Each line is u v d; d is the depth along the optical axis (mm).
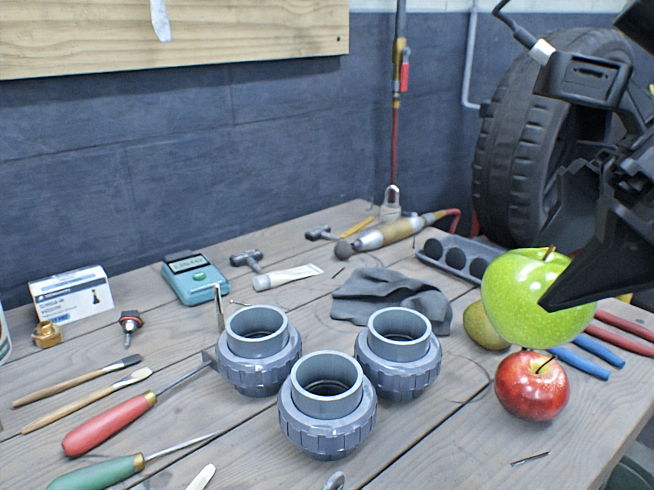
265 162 968
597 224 267
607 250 273
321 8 899
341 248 847
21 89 658
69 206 752
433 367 522
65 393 565
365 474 462
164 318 706
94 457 482
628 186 291
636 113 277
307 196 1074
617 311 711
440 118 1292
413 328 574
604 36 963
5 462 477
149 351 636
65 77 688
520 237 1046
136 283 799
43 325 651
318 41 920
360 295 730
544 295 296
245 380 526
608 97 271
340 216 1058
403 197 1304
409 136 1233
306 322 693
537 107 921
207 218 925
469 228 1596
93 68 685
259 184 977
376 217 1051
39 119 685
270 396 559
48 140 701
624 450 521
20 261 733
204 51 782
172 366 608
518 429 510
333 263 858
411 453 484
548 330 306
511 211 1004
